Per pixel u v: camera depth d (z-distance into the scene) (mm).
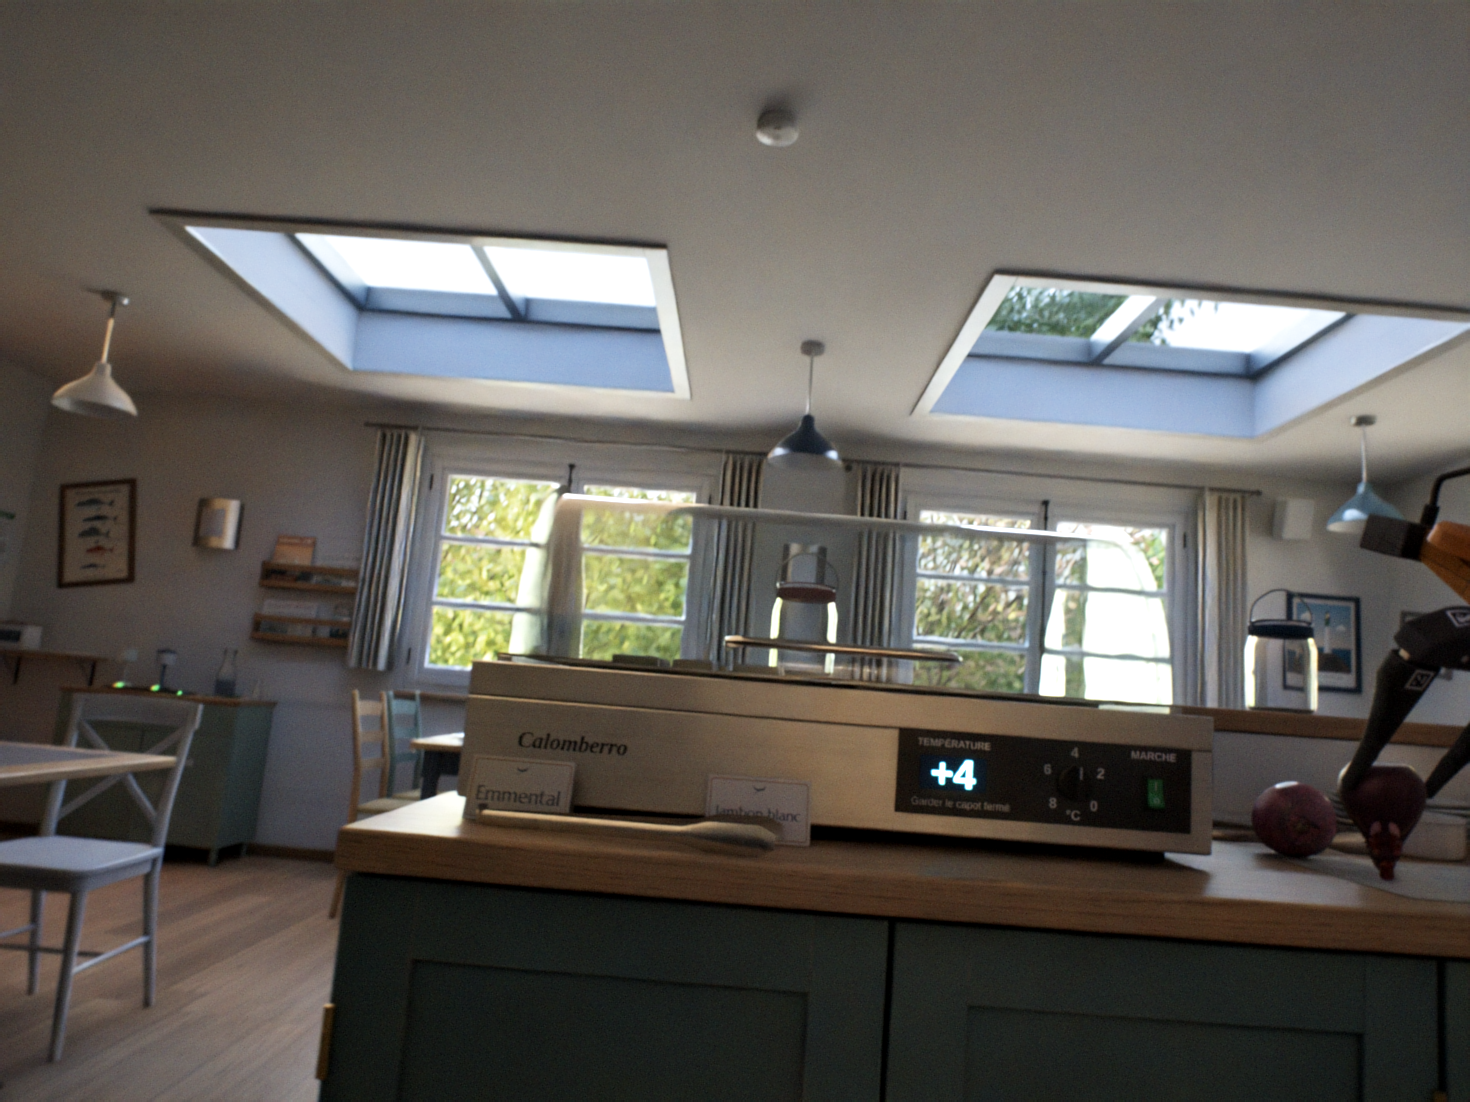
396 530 5174
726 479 5255
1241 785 1309
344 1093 683
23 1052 2383
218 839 4713
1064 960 698
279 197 3067
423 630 5268
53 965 3056
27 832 5083
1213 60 2100
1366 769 818
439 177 2871
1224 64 2110
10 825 5089
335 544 5323
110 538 5330
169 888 4207
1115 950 699
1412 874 879
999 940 700
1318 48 2033
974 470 5291
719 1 2049
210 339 4501
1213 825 1152
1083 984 696
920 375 4245
